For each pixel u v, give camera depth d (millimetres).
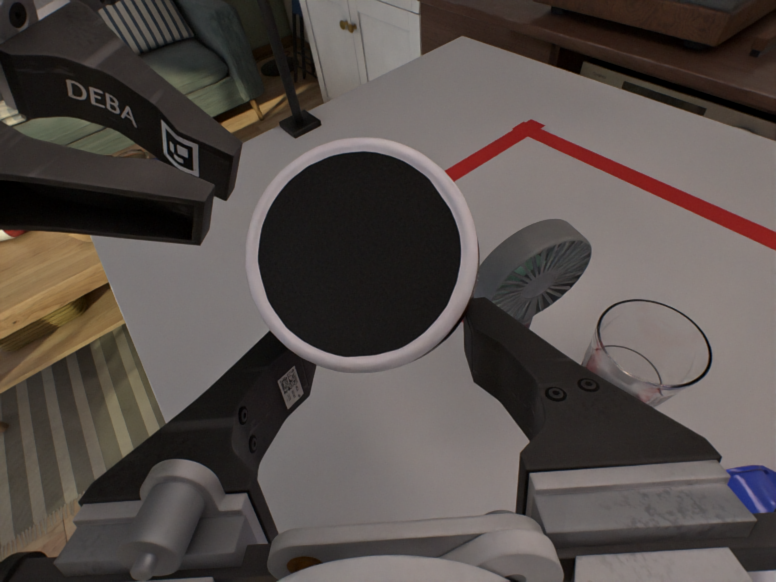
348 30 1633
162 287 545
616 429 95
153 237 141
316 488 366
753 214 495
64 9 146
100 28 149
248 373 131
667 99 840
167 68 1986
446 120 708
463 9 1056
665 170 562
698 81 723
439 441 377
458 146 657
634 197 538
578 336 425
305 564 74
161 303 527
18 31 133
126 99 146
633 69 830
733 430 352
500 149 637
